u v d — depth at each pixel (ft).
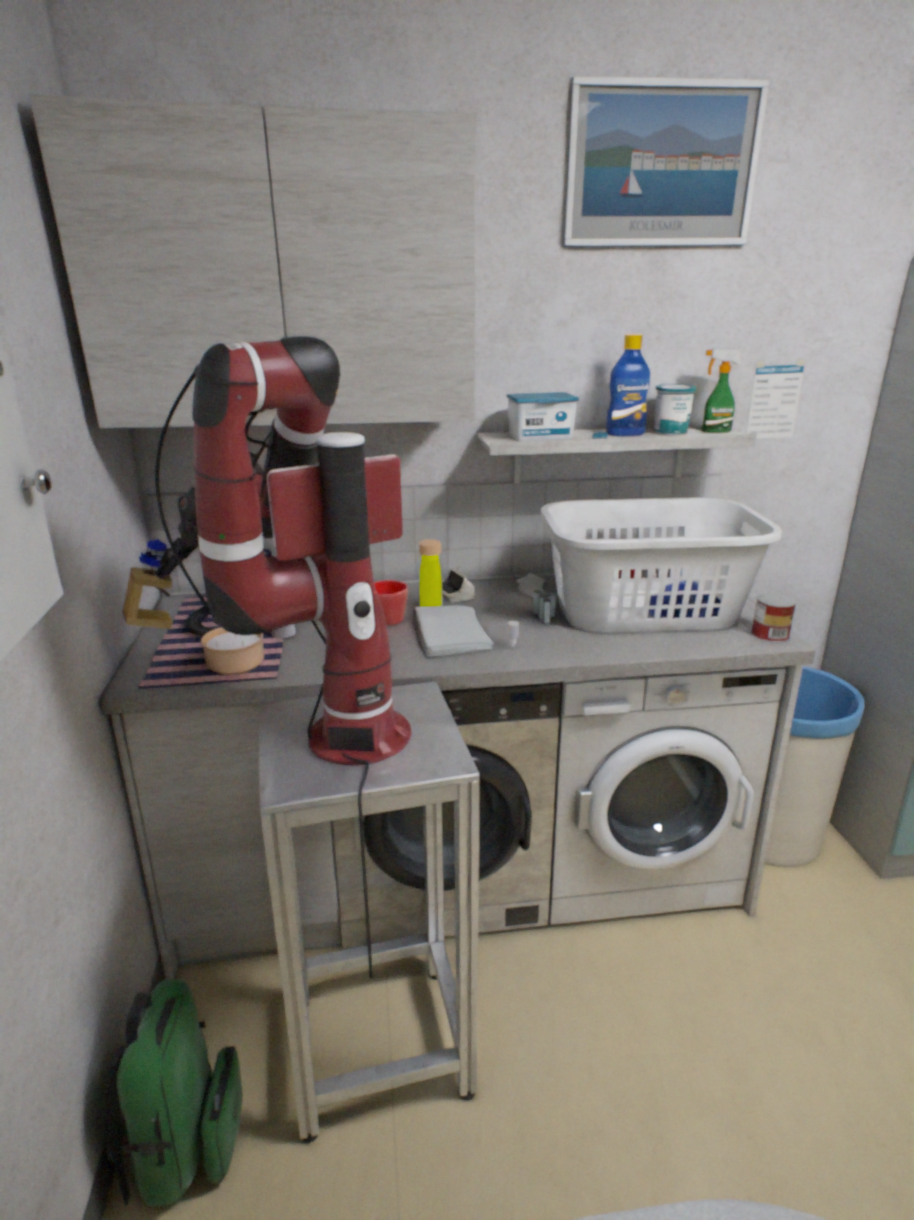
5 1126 4.030
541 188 6.494
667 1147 5.603
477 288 6.729
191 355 5.575
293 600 4.564
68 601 5.164
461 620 6.656
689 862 7.317
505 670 5.946
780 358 7.362
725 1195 5.329
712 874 7.420
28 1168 4.265
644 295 6.953
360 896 6.916
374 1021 6.516
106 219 5.180
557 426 6.764
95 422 5.925
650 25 6.160
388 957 6.642
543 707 6.360
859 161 6.776
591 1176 5.425
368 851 6.579
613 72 6.246
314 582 4.625
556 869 7.120
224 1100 5.306
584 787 6.787
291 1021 5.128
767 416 7.565
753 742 6.850
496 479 7.435
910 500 7.299
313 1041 6.354
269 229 5.331
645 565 6.236
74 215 5.148
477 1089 5.980
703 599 6.533
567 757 6.631
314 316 5.585
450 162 5.326
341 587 4.554
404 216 5.414
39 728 4.612
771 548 8.165
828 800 7.932
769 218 6.850
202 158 5.120
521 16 6.015
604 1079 6.056
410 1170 5.459
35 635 4.629
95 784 5.468
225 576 4.312
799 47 6.372
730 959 7.107
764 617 6.373
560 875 7.156
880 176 6.850
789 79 6.450
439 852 6.325
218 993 6.783
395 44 5.969
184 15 5.731
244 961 7.091
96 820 5.453
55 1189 4.588
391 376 5.825
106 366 5.528
